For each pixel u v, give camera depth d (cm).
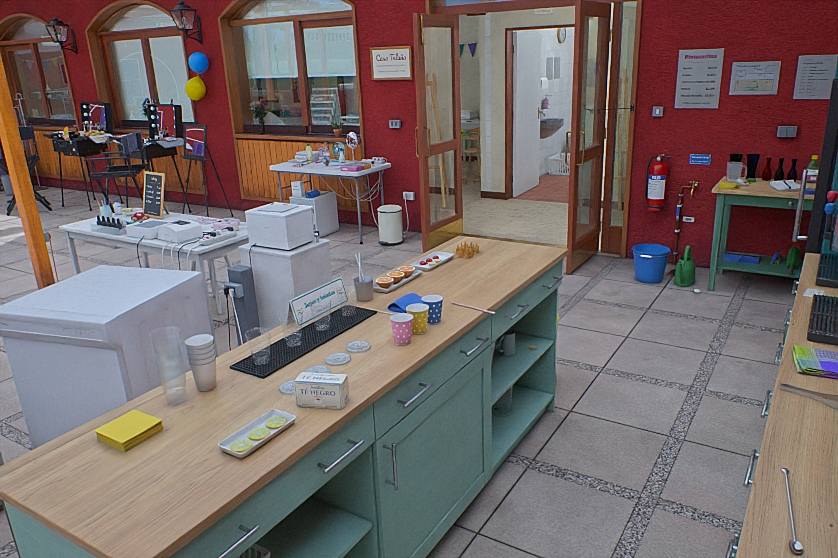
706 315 458.8
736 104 506.7
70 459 162.2
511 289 265.2
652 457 303.4
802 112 485.1
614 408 345.8
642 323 450.3
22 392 288.2
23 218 510.2
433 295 237.1
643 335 431.6
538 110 885.4
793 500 137.1
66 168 1031.1
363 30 666.1
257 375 200.3
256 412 180.3
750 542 126.1
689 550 246.8
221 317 492.2
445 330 228.6
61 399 281.9
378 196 719.6
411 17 632.9
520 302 278.6
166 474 154.7
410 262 305.2
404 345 218.1
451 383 234.0
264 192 811.1
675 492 279.1
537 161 909.1
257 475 152.9
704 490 279.6
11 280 600.7
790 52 478.0
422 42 565.2
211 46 786.2
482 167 847.3
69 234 472.3
